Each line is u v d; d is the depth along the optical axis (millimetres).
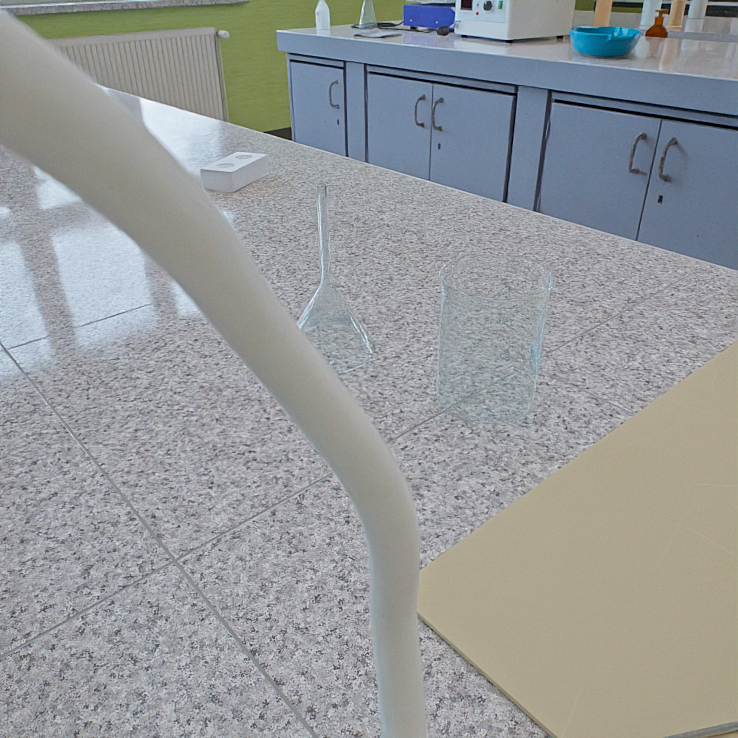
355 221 800
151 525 373
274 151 1098
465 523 371
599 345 538
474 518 374
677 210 1911
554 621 311
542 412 460
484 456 420
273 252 718
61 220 817
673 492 385
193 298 101
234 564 348
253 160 942
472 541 354
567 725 269
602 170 2044
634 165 1961
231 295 100
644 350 530
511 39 2404
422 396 478
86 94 71
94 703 283
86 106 71
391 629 161
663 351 528
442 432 442
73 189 77
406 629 162
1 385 499
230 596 330
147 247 86
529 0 2367
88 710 281
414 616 163
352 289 635
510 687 283
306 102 3038
